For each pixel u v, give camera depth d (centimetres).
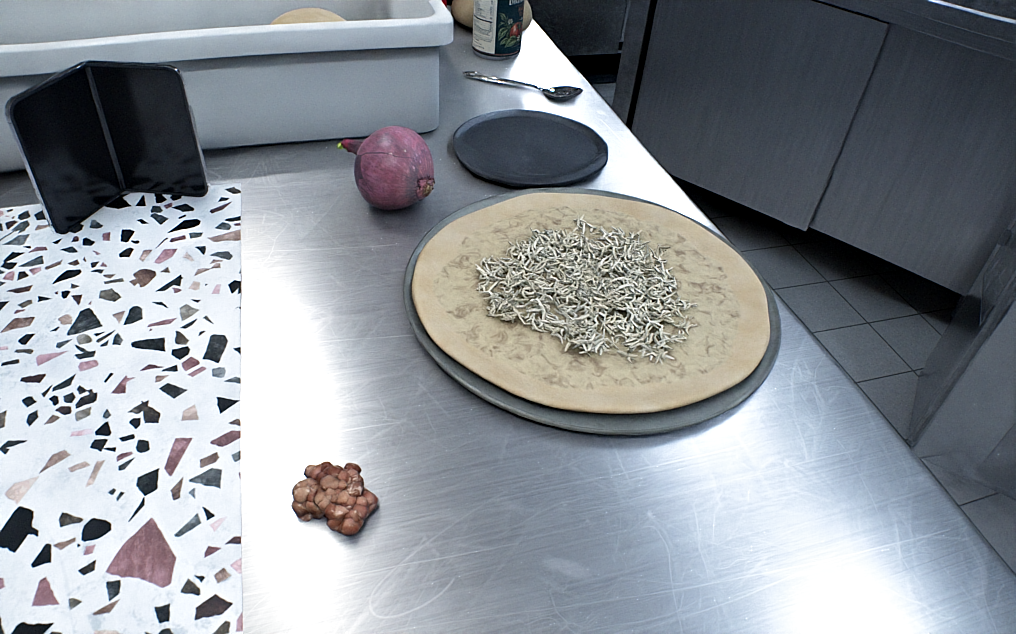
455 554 37.2
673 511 40.2
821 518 40.5
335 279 54.0
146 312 49.6
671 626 35.0
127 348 46.8
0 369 44.4
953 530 40.3
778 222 239.0
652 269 55.9
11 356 45.4
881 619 35.8
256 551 36.5
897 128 182.6
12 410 42.0
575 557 37.5
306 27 61.5
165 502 38.2
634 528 39.1
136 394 43.8
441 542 37.6
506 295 51.5
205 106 64.1
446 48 92.2
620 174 69.8
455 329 48.9
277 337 48.7
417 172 57.8
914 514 41.0
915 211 189.8
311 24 62.1
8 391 43.1
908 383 182.8
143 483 38.9
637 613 35.4
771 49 191.3
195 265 54.0
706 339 50.1
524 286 52.8
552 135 73.6
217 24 87.8
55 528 36.3
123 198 60.4
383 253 57.1
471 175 67.7
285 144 69.6
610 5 291.9
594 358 48.0
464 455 42.1
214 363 46.3
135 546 36.0
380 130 58.3
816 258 224.0
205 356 46.8
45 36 81.9
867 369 185.9
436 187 65.5
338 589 35.2
